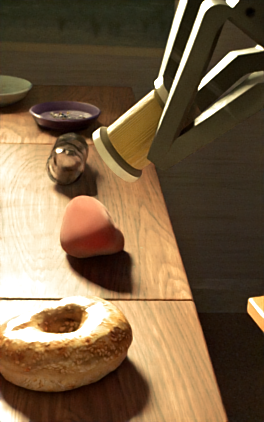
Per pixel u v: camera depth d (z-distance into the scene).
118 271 0.769
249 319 2.271
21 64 2.044
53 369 0.586
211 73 0.446
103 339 0.599
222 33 2.052
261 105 0.383
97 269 0.770
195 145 0.402
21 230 0.840
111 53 2.047
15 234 0.831
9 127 1.142
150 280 0.755
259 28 0.369
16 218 0.867
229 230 2.232
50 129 1.136
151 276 0.762
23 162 1.019
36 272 0.760
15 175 0.978
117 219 0.875
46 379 0.588
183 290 0.741
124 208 0.903
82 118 1.167
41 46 2.029
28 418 0.565
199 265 2.261
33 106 1.165
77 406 0.580
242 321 2.260
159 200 0.927
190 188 2.184
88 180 0.973
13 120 1.171
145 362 0.634
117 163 0.421
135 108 0.420
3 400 0.582
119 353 0.603
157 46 2.050
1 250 0.797
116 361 0.606
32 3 1.993
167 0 2.014
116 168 0.422
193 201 2.197
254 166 2.176
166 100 0.408
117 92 1.327
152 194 0.942
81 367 0.587
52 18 2.008
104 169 1.009
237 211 2.215
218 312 2.299
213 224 2.223
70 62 2.051
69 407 0.579
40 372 0.587
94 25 2.022
